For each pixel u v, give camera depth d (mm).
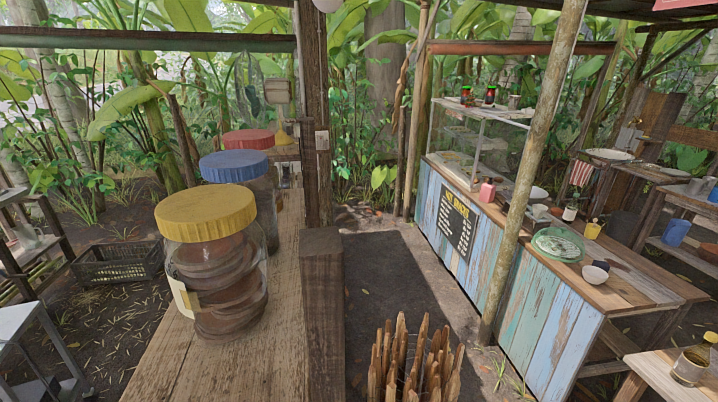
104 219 3599
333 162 3804
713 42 4476
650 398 1834
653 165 3134
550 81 1382
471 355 2066
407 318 2350
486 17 6238
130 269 2642
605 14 3000
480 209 2194
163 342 324
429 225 3167
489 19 6228
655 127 3214
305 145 618
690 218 2854
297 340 327
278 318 353
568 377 1531
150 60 4642
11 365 1989
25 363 2001
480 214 2207
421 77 2961
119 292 2581
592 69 4276
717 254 2476
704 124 4833
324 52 992
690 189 2555
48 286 2410
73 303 2468
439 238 2941
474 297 2370
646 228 2836
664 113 3128
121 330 2232
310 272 204
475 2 4308
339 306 221
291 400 270
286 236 511
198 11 3378
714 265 2521
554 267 1563
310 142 617
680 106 2997
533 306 1737
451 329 2261
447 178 2678
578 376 1573
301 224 548
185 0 3245
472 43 2997
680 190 2625
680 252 2671
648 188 4602
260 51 2418
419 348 1108
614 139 3659
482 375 1942
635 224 2961
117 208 3792
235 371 295
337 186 4080
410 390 954
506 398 1816
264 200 426
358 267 2904
